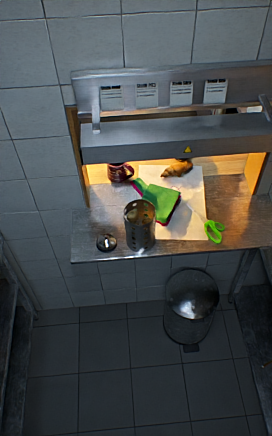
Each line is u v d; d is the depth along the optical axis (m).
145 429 2.026
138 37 1.075
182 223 1.588
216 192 1.690
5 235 1.768
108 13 1.016
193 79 1.153
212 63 1.144
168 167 1.737
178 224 1.585
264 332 2.164
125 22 1.039
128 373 2.200
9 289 1.965
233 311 2.422
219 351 2.270
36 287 2.196
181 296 1.999
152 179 1.742
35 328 2.371
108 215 1.619
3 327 1.842
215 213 1.618
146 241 1.449
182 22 1.052
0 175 1.458
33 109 1.234
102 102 1.203
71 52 1.093
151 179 1.742
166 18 1.040
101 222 1.597
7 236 1.776
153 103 1.221
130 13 1.022
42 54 1.090
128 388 2.151
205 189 1.701
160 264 2.109
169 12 1.028
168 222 1.574
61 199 1.600
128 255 1.497
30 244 1.845
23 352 2.114
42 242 1.840
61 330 2.361
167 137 1.153
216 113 2.547
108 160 1.166
